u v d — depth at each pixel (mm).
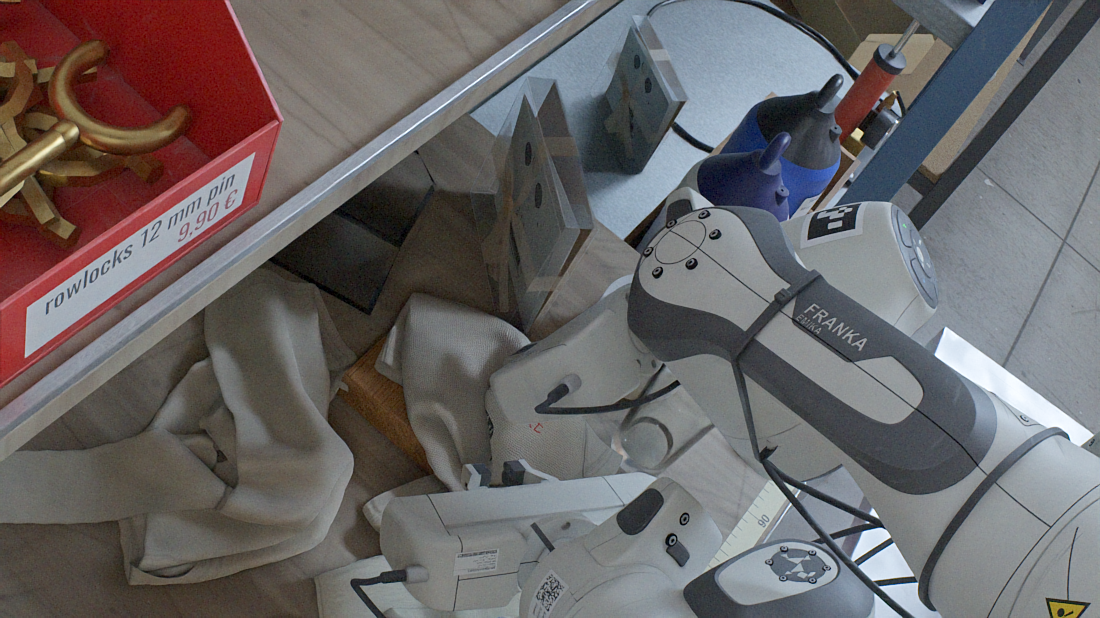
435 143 1196
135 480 889
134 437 895
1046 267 2825
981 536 505
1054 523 486
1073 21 2174
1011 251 2818
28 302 480
